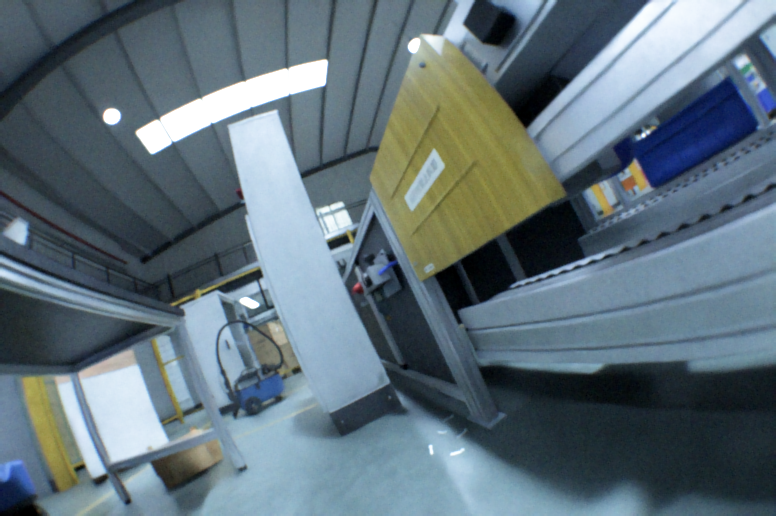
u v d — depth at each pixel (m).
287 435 1.122
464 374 0.596
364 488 0.511
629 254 0.304
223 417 2.328
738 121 0.342
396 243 0.673
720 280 0.127
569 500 0.243
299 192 1.110
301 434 1.075
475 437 0.552
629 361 0.247
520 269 1.471
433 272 0.538
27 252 0.181
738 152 0.298
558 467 0.321
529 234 1.333
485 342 0.558
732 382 0.177
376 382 0.988
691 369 0.281
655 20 0.094
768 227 0.073
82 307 0.352
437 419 0.742
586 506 0.214
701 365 0.266
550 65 0.275
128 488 0.676
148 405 1.449
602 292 0.268
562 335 0.349
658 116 0.853
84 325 0.468
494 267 1.705
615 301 0.253
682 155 0.628
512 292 0.584
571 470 0.297
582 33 0.217
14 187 1.986
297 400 1.927
